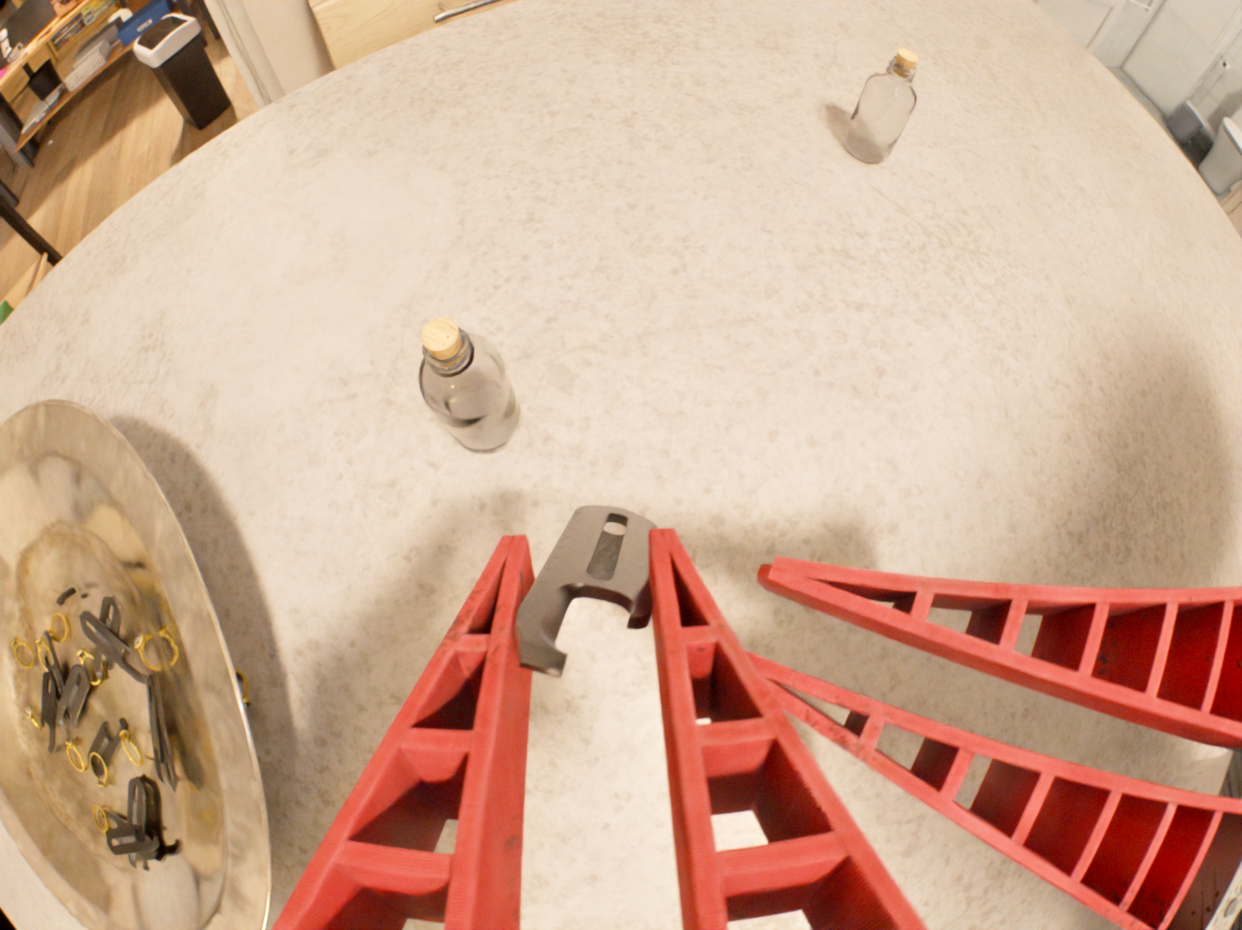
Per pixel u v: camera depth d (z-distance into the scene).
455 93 0.390
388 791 0.052
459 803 0.062
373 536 0.291
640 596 0.087
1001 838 0.061
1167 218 0.416
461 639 0.071
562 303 0.334
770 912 0.053
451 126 0.378
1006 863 0.242
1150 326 0.362
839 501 0.306
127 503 0.202
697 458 0.310
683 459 0.309
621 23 0.426
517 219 0.351
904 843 0.250
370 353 0.321
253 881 0.170
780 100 0.399
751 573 0.293
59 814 0.178
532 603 0.077
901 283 0.350
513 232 0.348
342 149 0.372
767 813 0.061
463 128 0.377
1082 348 0.347
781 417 0.318
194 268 0.339
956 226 0.370
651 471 0.307
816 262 0.350
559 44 0.412
